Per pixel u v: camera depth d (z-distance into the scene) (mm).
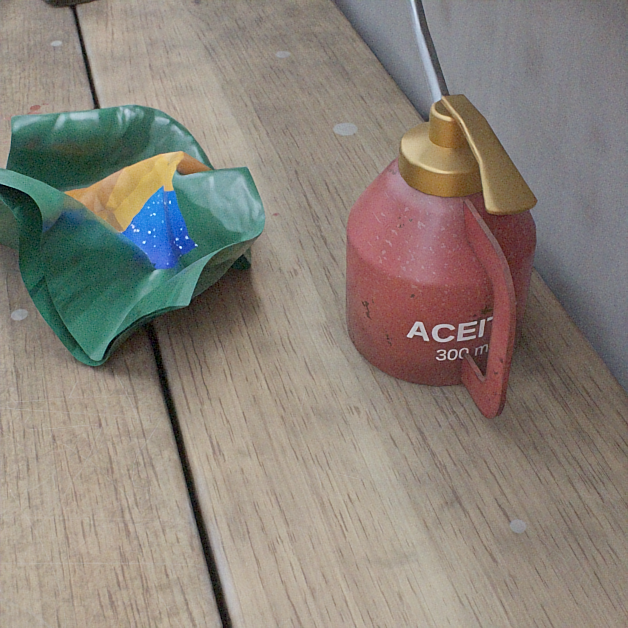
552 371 440
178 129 529
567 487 390
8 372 442
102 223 457
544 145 507
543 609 348
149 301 411
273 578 359
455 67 601
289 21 718
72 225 436
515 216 401
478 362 426
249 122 608
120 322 462
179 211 454
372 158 575
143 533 375
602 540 370
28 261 427
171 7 740
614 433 411
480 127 357
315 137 593
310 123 606
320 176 561
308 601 352
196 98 632
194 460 404
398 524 377
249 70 660
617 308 468
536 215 534
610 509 381
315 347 453
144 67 666
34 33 710
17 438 412
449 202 387
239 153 581
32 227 420
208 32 706
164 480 395
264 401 428
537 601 351
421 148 388
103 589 356
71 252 436
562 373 439
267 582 358
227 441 410
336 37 697
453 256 389
